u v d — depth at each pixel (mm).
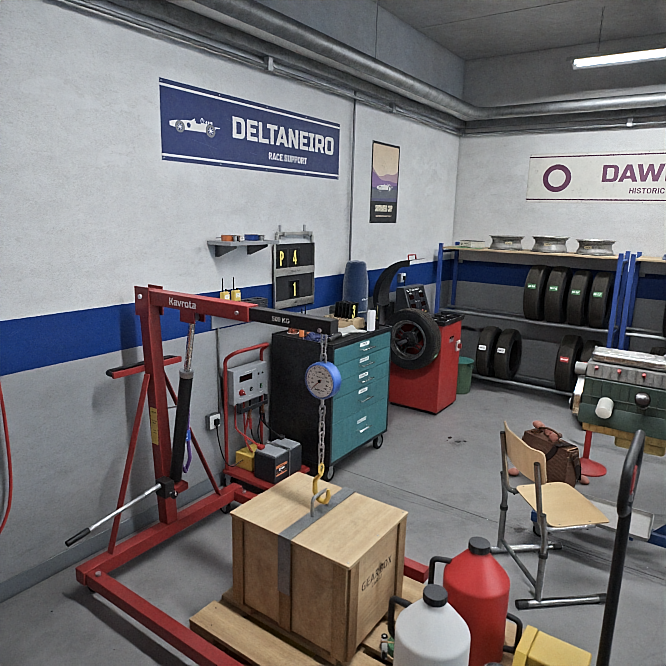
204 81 3102
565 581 2807
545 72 5510
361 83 4217
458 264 6354
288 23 3085
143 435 3096
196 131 3100
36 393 2554
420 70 5161
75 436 2749
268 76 3515
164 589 2669
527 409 5302
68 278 2604
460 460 4160
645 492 3746
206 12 3047
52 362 2596
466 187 6159
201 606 2562
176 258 3113
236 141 3362
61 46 2428
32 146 2386
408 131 5134
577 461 3684
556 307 5238
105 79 2617
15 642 2323
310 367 2186
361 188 4604
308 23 3762
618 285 4972
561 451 3698
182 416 2713
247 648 2142
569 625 2504
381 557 2195
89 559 2881
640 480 3917
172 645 2192
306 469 3636
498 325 6193
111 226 2751
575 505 2733
